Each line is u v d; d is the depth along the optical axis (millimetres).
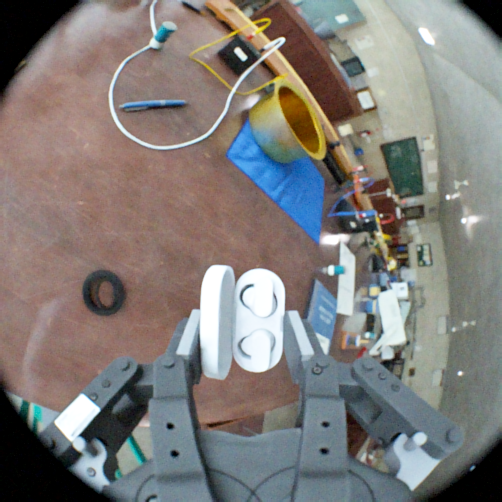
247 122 450
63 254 155
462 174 3302
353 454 1198
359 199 1129
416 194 6920
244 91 457
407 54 2688
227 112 400
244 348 106
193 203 318
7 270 86
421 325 6604
